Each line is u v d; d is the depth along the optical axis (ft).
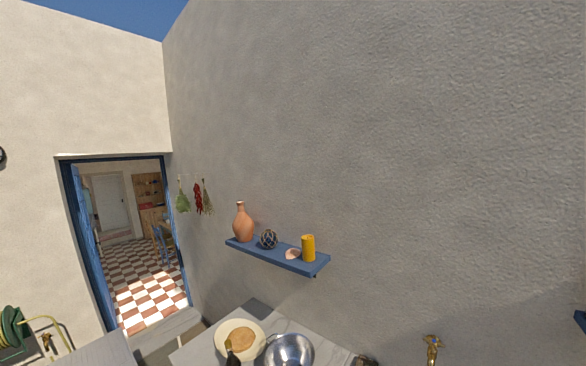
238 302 5.152
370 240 2.491
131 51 5.239
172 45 5.349
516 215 1.545
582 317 1.254
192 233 6.407
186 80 5.023
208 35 4.060
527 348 1.576
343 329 3.003
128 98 5.295
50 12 3.770
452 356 2.027
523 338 1.592
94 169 14.788
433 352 1.945
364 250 2.566
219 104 4.149
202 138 4.868
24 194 3.688
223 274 5.411
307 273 2.528
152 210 17.445
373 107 2.199
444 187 1.886
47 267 3.984
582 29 1.104
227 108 3.980
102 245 15.874
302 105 2.807
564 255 1.363
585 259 1.280
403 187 2.141
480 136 1.631
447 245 1.940
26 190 3.714
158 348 5.952
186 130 5.435
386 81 2.058
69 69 4.190
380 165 2.264
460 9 1.533
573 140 1.248
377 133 2.224
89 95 4.565
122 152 5.261
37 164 3.853
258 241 3.670
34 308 3.751
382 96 2.115
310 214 3.045
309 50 2.579
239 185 4.125
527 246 1.519
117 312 7.627
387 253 2.372
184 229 6.876
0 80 3.275
